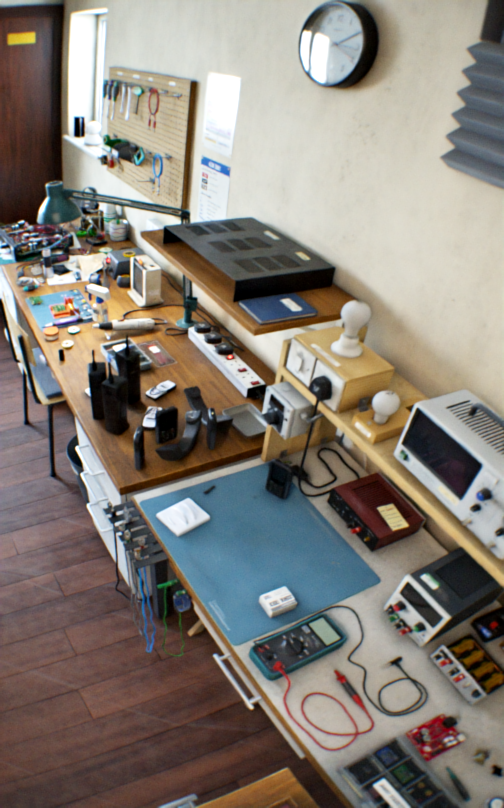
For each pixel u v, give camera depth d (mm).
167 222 2244
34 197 3524
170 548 1264
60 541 2066
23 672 1607
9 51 2713
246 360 1907
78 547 2055
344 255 1385
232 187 1731
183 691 1634
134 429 1579
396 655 1084
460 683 992
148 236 1605
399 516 1319
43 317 2014
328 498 1408
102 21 2649
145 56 1957
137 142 2214
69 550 2039
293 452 1559
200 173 1877
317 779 1414
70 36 2678
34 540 2053
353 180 1260
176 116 1849
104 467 1482
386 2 943
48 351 1846
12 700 1518
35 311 2045
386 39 995
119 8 2023
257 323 1244
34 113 3099
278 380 1325
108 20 2161
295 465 1502
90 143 2887
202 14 1520
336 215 1358
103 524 1887
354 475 1515
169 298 2210
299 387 1247
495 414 907
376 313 1354
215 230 1524
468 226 1030
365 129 1162
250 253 1408
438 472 967
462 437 898
